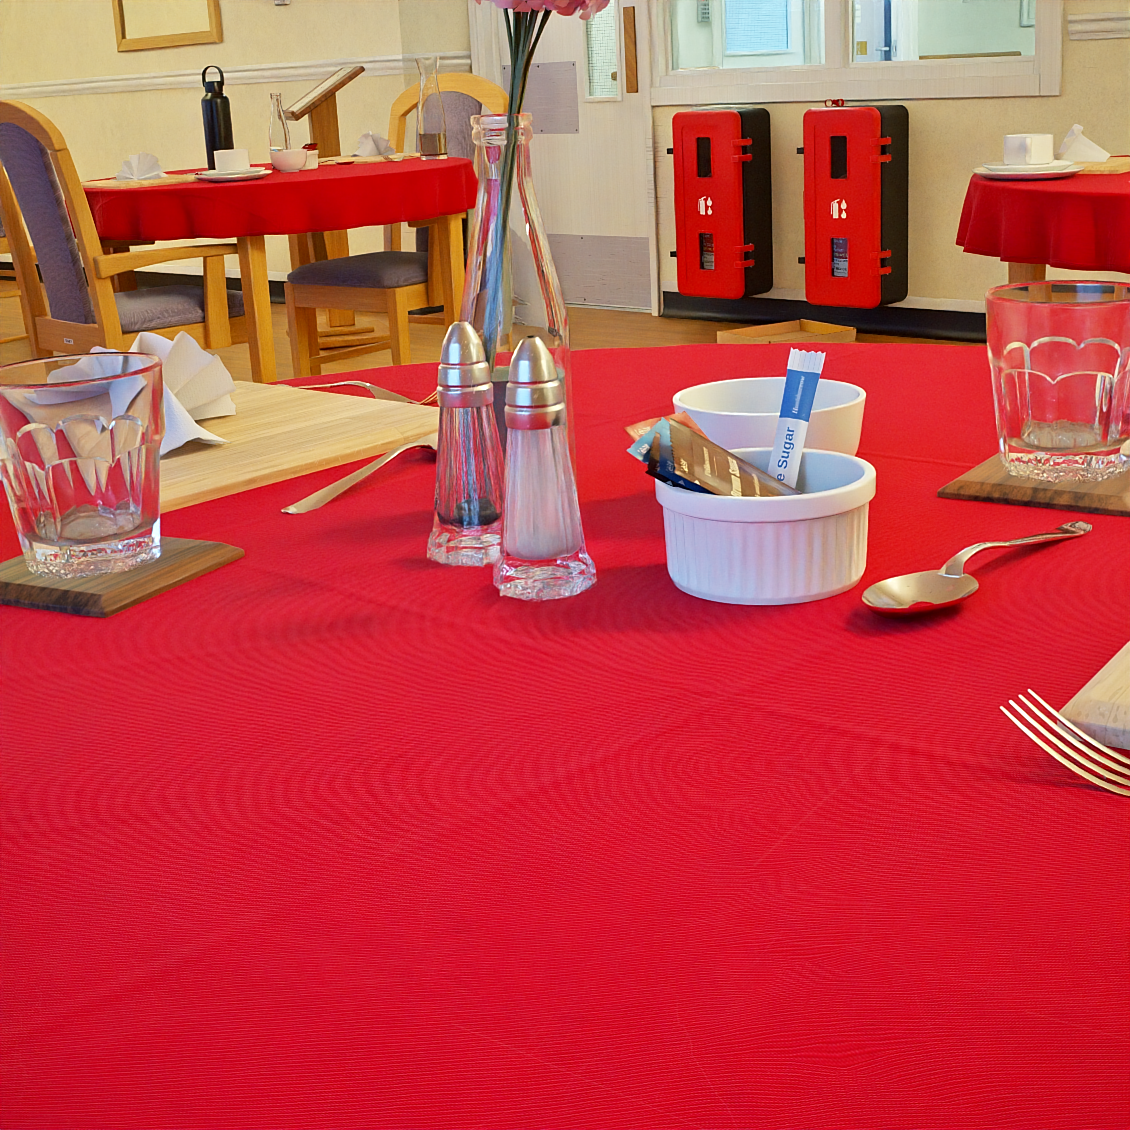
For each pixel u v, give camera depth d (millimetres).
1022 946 416
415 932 440
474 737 568
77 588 735
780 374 1183
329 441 986
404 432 1017
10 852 499
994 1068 366
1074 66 5207
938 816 490
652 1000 402
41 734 590
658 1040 385
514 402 696
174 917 454
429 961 425
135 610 726
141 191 3874
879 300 5691
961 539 765
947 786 510
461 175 4181
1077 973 403
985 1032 380
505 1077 374
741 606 688
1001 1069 366
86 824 515
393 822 506
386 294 4441
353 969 423
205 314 3978
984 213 2758
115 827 512
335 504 888
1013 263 2776
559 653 644
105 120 8301
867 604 654
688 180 6096
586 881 463
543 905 451
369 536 823
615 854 478
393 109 4904
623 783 525
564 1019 396
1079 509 799
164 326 3928
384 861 481
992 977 403
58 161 3670
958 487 835
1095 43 5141
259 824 509
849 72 5766
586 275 6958
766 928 432
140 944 441
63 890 473
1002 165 2867
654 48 6320
